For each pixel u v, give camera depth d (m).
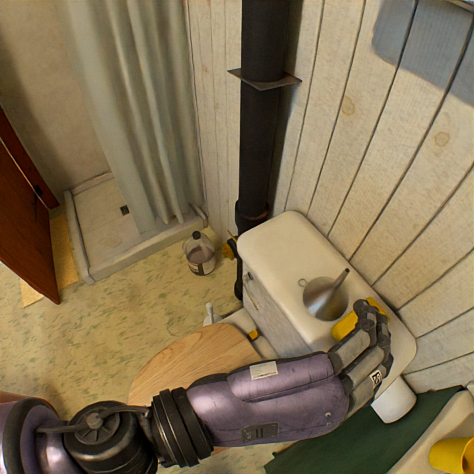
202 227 1.593
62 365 1.095
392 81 0.325
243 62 0.452
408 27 0.256
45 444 0.167
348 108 0.420
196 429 0.210
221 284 1.399
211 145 1.050
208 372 0.737
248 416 0.223
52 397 0.989
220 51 0.674
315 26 0.383
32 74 1.087
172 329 1.245
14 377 1.017
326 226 0.632
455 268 0.350
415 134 0.331
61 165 1.576
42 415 0.202
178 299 1.344
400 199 0.407
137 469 0.186
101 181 1.824
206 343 0.795
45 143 1.406
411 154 0.352
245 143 0.595
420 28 0.241
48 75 1.148
